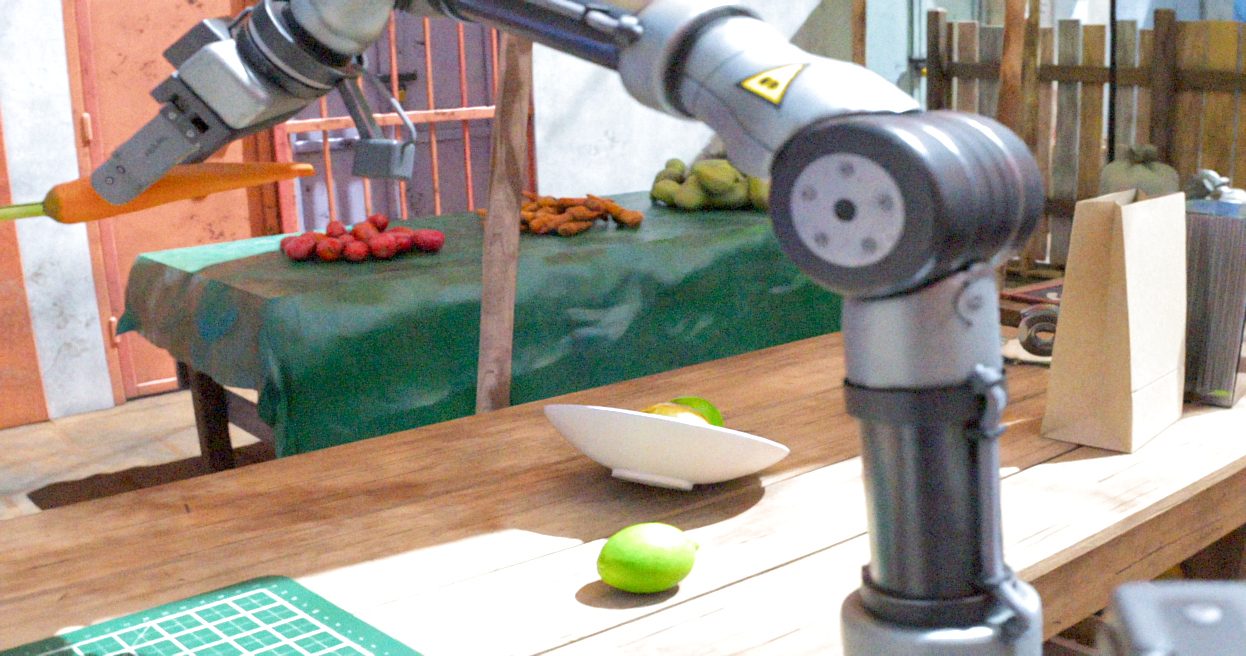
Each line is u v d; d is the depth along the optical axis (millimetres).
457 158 4136
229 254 2649
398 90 3907
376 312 2252
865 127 408
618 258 2614
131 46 3271
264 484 979
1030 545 825
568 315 2527
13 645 697
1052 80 4812
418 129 4019
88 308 3333
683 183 3274
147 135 646
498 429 1112
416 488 967
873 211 412
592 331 2539
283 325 2169
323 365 2194
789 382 1241
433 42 3975
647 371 2661
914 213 402
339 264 2486
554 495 947
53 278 3252
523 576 801
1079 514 875
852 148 412
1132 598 239
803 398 1194
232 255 2634
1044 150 4956
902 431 440
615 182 4378
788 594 766
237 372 2218
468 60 4071
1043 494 917
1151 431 1028
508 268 1711
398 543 858
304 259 2532
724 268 2754
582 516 903
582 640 721
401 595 777
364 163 636
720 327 2788
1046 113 4905
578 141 4239
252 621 731
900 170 401
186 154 650
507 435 1095
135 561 826
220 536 872
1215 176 3560
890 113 438
